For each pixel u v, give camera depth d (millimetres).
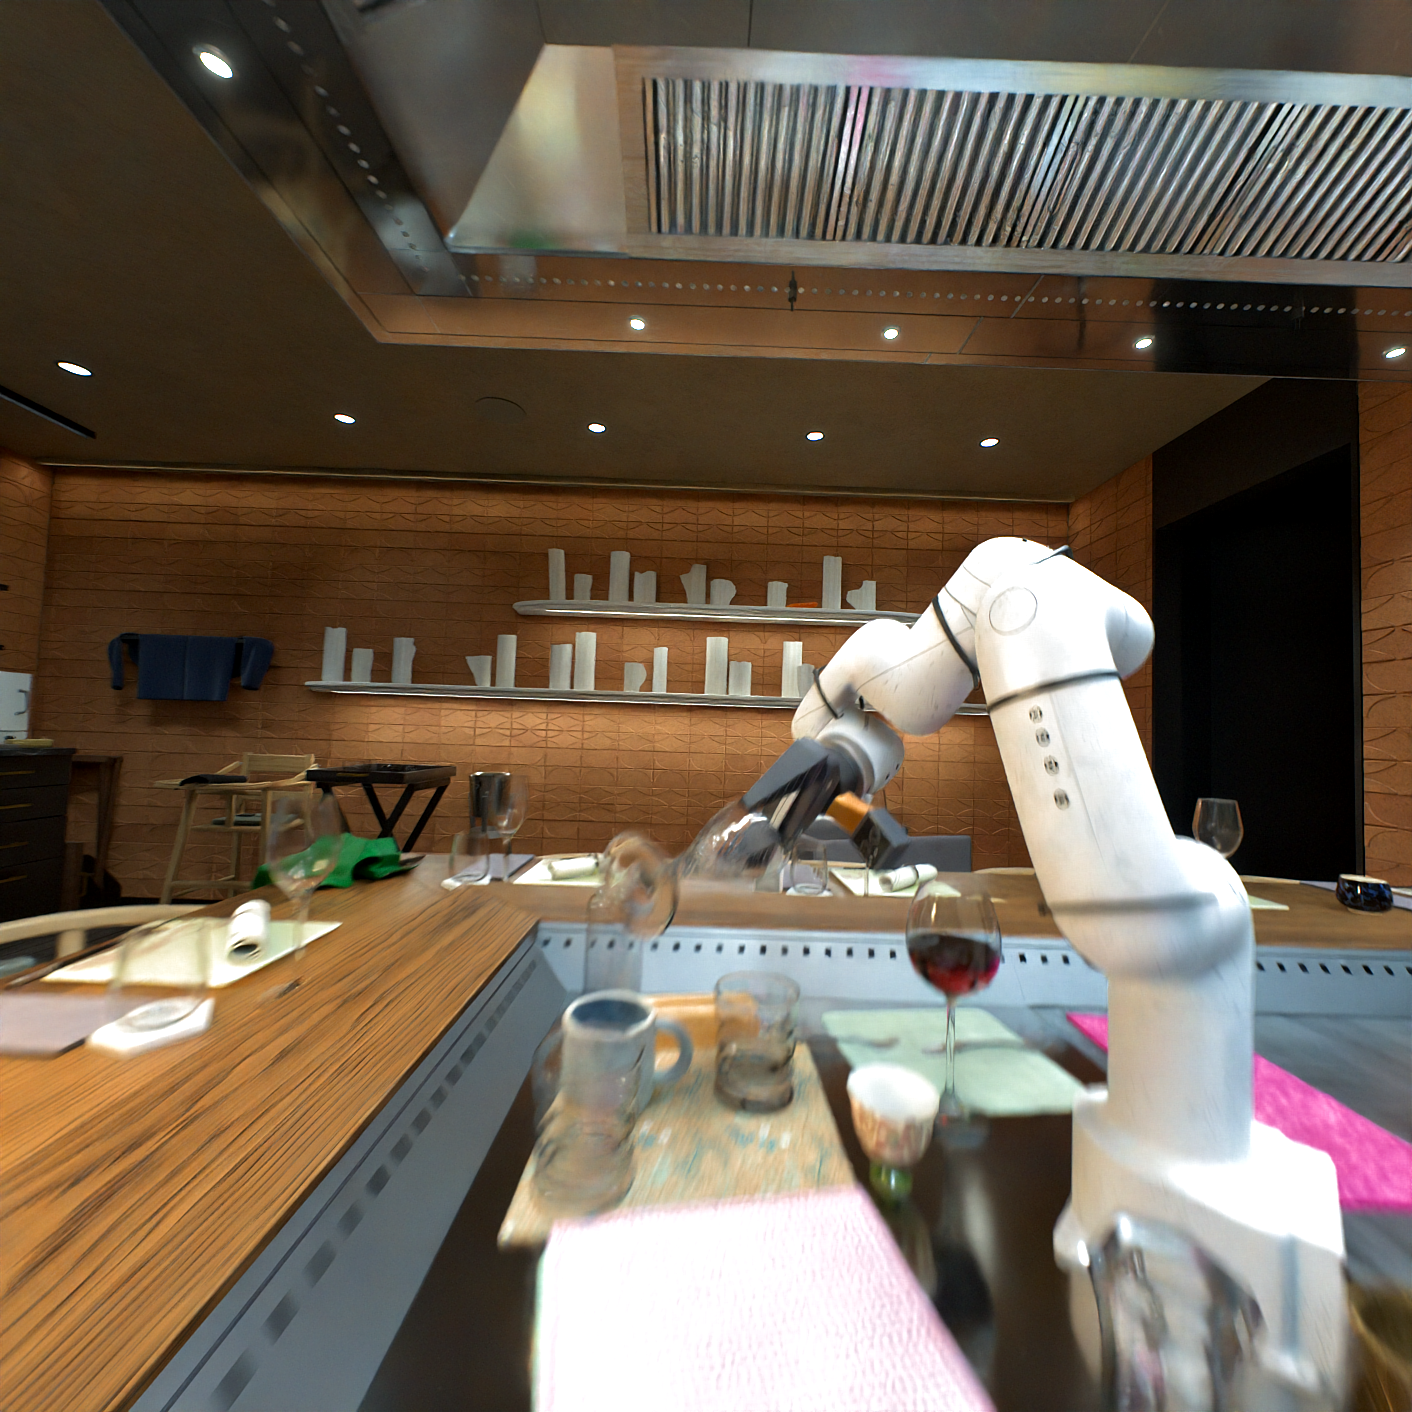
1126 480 2978
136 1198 338
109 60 1278
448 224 1298
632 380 2374
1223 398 2356
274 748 3364
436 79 1047
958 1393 317
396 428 2827
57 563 3402
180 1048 574
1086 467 2976
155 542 3411
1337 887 1250
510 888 1018
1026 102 1144
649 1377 319
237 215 1661
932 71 1082
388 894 1116
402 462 3192
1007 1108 572
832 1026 723
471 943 754
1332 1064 680
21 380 2529
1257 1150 412
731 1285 375
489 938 774
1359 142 1152
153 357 2333
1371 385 1884
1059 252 1311
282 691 3378
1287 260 1312
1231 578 3431
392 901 1073
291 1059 482
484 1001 620
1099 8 990
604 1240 403
